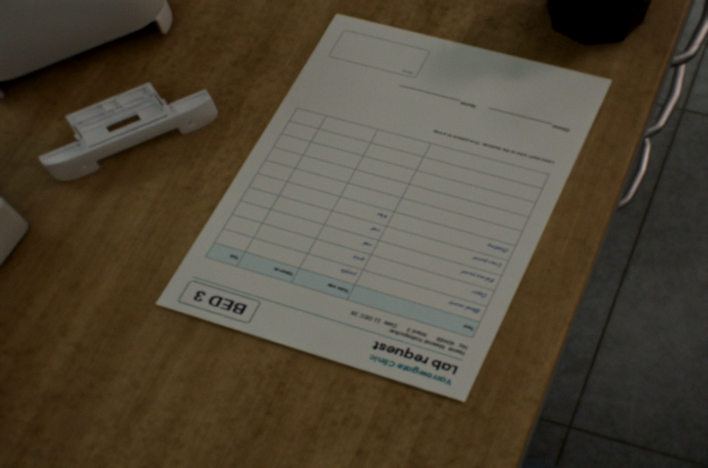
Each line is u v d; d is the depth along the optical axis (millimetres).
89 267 709
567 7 740
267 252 706
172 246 713
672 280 1453
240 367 668
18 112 776
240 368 668
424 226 708
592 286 1456
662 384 1383
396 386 655
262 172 737
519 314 674
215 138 754
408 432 641
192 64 787
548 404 1379
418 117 751
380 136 745
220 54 790
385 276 692
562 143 733
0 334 690
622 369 1396
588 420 1365
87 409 661
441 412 646
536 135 737
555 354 660
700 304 1433
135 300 695
